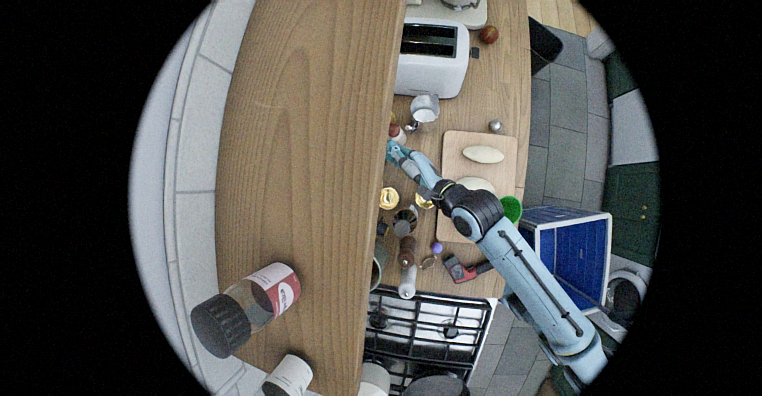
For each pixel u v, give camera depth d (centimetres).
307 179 18.6
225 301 11.0
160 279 14.3
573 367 22.8
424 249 66.7
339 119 17.9
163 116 13.4
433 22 44.0
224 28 16.4
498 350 154.4
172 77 13.2
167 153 14.2
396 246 67.9
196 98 15.9
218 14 15.0
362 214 18.1
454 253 65.5
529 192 145.1
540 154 142.2
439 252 63.4
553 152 140.5
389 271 68.7
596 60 127.7
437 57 44.6
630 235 101.0
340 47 17.5
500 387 155.8
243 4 17.4
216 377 19.2
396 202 62.5
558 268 122.4
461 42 43.5
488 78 60.7
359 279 18.5
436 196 38.0
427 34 47.5
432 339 66.7
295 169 18.7
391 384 69.9
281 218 19.2
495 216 32.1
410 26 45.2
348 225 18.3
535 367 150.3
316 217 18.7
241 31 18.8
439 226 63.5
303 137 18.4
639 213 95.0
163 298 14.4
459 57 43.9
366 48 17.2
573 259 106.0
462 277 61.3
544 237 126.4
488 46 59.9
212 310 9.8
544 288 25.9
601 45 111.0
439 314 68.8
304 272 19.2
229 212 20.2
